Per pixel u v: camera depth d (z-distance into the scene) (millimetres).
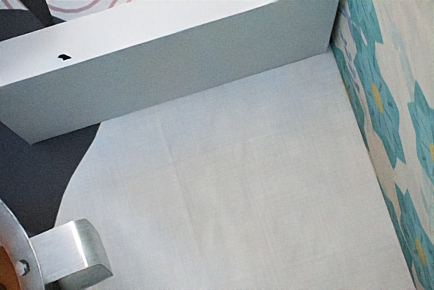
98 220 771
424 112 544
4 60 622
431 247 644
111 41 623
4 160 781
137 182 776
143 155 780
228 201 773
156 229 769
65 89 668
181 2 628
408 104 578
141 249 767
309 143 780
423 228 651
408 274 760
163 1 628
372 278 760
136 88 722
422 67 517
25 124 717
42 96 666
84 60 622
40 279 547
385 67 609
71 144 783
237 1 627
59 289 677
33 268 551
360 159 777
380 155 725
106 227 770
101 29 625
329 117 784
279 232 767
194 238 768
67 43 624
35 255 548
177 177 777
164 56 667
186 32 631
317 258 763
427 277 692
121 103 750
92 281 648
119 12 627
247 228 768
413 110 570
